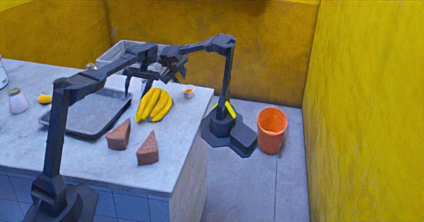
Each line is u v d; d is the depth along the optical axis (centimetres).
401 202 59.7
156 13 217.7
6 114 103.8
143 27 223.6
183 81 241.4
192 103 121.2
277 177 176.9
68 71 131.9
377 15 85.6
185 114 114.5
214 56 228.8
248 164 183.2
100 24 214.7
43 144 93.8
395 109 67.1
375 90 80.7
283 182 174.1
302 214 157.1
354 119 96.6
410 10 65.0
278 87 235.4
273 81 233.5
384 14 80.2
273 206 159.3
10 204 98.4
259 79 233.9
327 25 164.6
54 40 171.1
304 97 229.7
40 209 68.3
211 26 218.2
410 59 62.5
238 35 219.3
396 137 65.0
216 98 241.0
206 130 106.7
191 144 101.5
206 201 157.4
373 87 82.5
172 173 89.4
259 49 222.6
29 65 132.8
